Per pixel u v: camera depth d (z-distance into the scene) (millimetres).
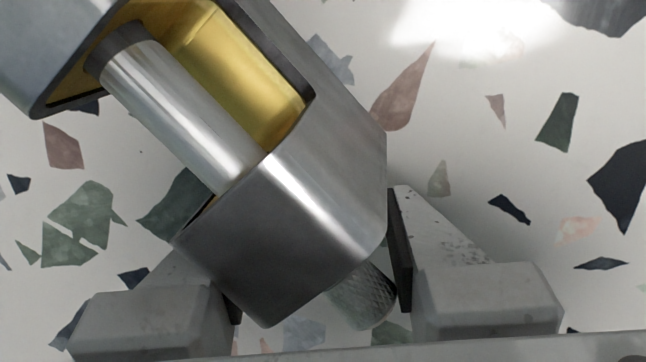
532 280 70
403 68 128
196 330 68
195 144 77
